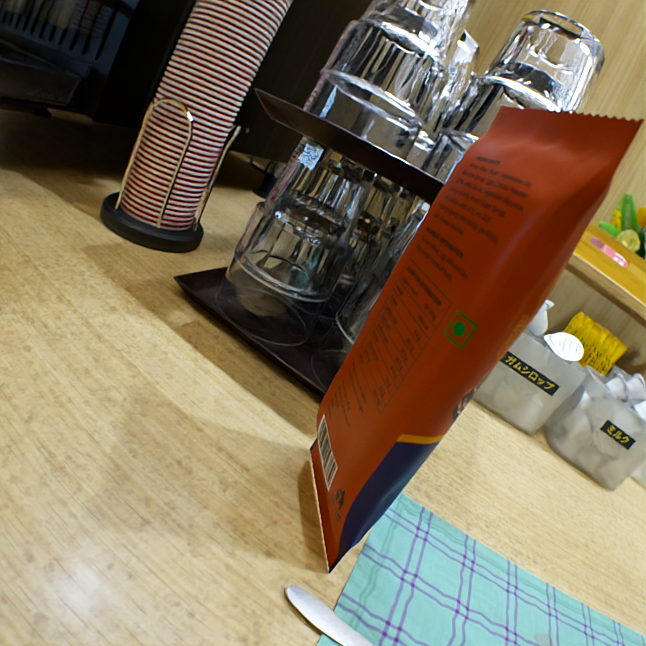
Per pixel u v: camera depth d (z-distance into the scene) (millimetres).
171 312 269
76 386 172
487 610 167
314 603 136
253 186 775
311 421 244
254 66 307
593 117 99
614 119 92
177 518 145
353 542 146
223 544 145
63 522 117
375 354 153
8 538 100
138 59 320
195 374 228
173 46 343
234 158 981
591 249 527
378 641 133
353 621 137
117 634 95
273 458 202
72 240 278
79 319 212
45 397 157
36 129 462
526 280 105
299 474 200
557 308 883
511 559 209
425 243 145
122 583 111
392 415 130
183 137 308
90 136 554
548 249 101
